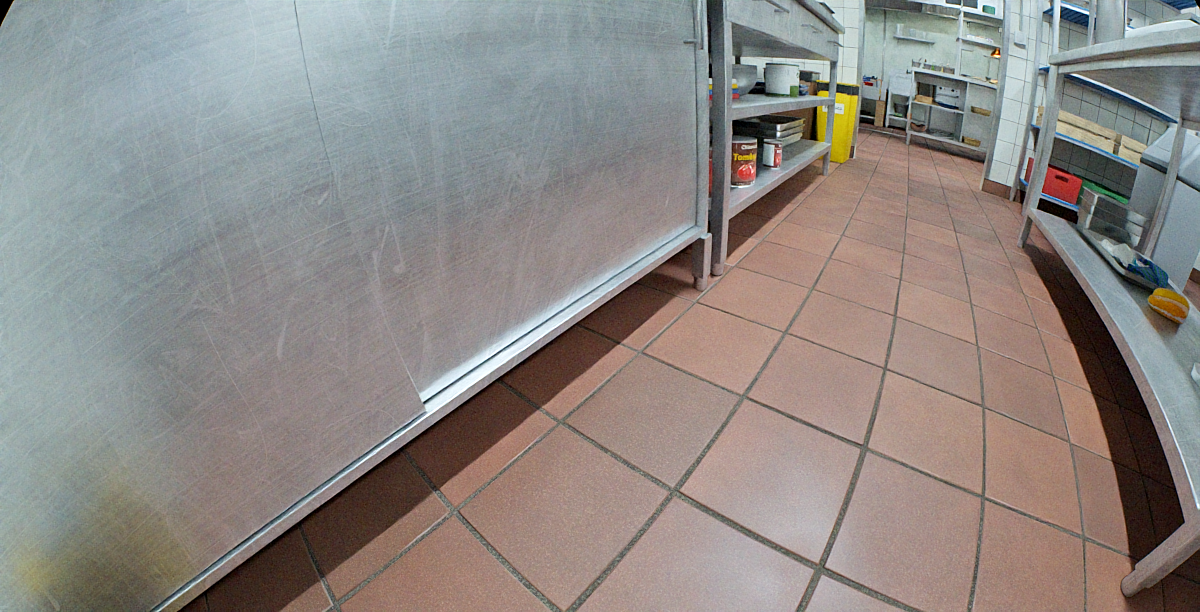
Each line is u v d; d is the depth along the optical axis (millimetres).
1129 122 917
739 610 410
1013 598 296
